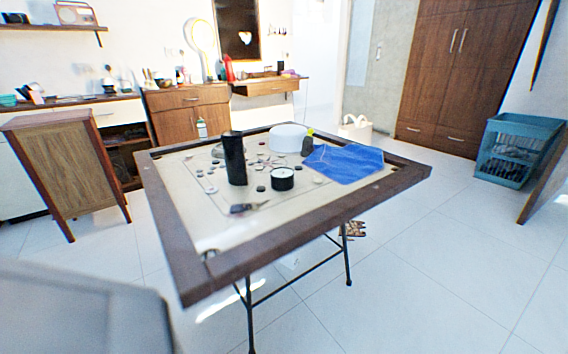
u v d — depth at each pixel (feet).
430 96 8.267
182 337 3.176
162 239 1.744
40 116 4.372
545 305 3.426
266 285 3.856
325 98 15.867
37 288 0.948
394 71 9.121
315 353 2.962
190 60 7.311
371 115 10.520
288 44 8.972
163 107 6.458
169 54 6.846
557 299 3.502
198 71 7.552
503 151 6.392
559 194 5.969
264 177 2.728
